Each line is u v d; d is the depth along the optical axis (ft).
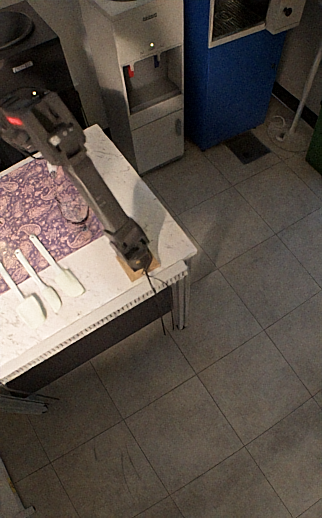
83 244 3.101
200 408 5.028
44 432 4.949
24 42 3.443
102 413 5.040
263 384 5.121
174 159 6.632
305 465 4.656
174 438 4.881
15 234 3.173
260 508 4.468
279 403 5.007
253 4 4.580
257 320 5.493
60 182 3.381
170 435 4.898
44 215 3.238
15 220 3.233
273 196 6.364
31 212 3.259
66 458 4.805
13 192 3.364
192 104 5.879
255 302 5.604
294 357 5.252
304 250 5.926
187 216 6.245
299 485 4.557
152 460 4.774
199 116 5.922
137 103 4.992
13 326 2.843
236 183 6.495
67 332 2.821
